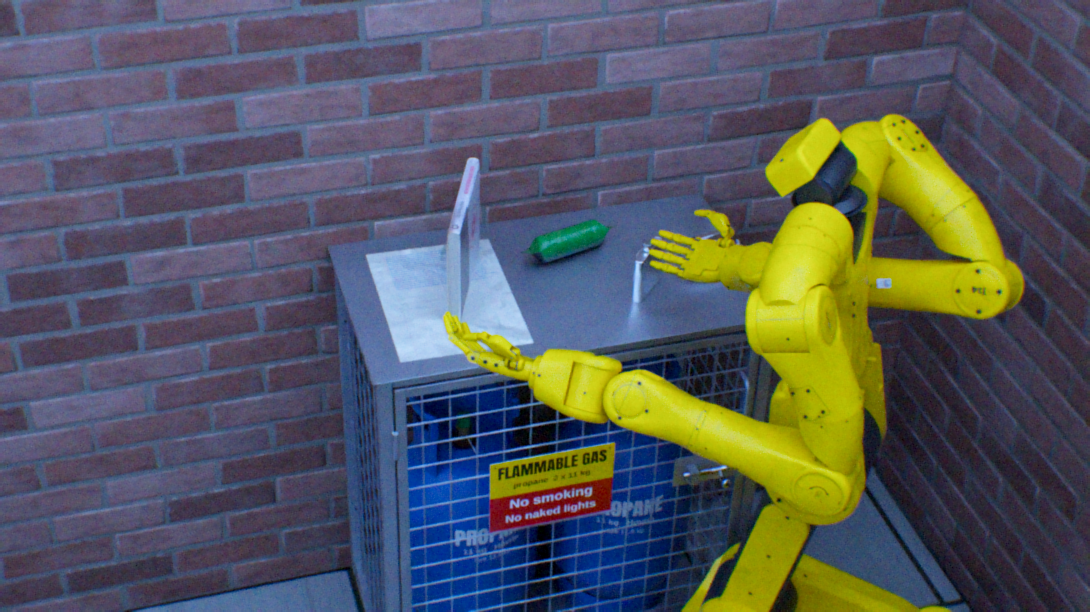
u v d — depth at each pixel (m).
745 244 3.346
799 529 2.640
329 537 3.487
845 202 2.325
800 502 2.311
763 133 3.195
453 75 2.918
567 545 3.295
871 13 3.101
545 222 3.128
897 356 3.649
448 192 3.059
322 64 2.832
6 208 2.818
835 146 2.342
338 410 3.294
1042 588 3.198
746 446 2.318
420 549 3.153
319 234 3.033
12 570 3.291
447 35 2.870
